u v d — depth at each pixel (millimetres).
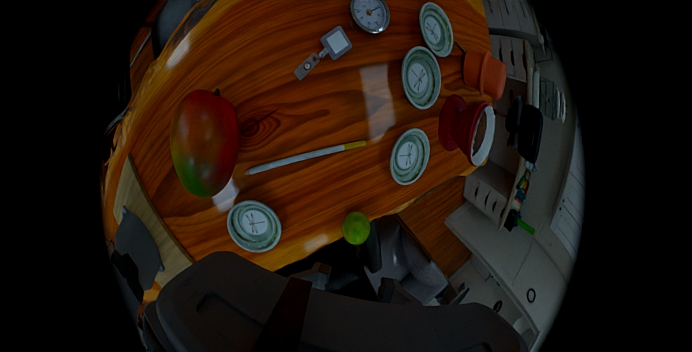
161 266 186
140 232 131
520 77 598
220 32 126
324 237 316
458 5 187
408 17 190
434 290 1015
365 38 193
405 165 297
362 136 256
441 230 2015
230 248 259
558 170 532
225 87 163
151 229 162
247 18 133
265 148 216
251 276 74
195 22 99
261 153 217
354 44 194
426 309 73
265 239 262
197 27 104
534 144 532
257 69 170
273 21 148
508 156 1343
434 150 320
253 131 201
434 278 823
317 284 116
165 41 183
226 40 136
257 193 238
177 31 91
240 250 267
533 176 971
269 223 255
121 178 88
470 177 1641
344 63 202
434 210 1734
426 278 843
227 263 75
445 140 313
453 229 1804
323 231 309
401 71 209
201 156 119
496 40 665
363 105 236
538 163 860
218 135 128
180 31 92
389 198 329
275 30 155
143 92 89
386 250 935
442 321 61
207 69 141
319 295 77
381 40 200
